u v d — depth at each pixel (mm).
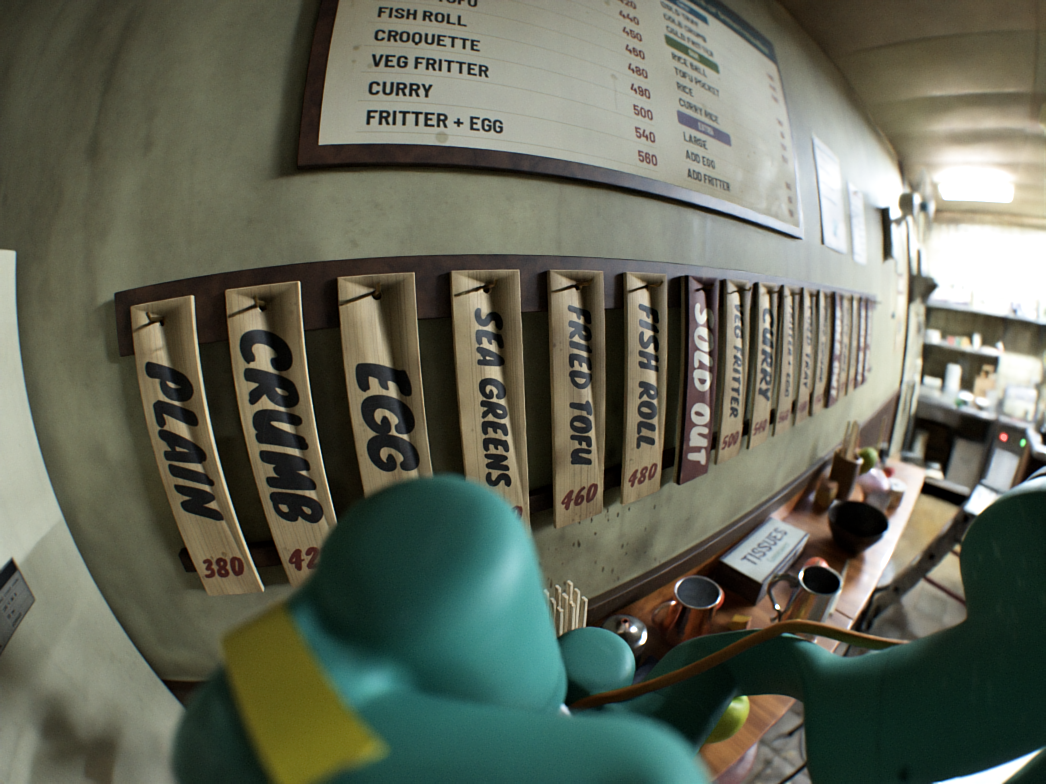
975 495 756
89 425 208
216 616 290
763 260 594
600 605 525
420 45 285
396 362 328
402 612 79
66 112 122
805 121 645
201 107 216
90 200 175
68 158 144
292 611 79
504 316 367
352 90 270
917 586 1108
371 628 77
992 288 1402
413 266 329
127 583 231
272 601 323
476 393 366
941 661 57
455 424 391
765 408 615
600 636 251
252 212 268
